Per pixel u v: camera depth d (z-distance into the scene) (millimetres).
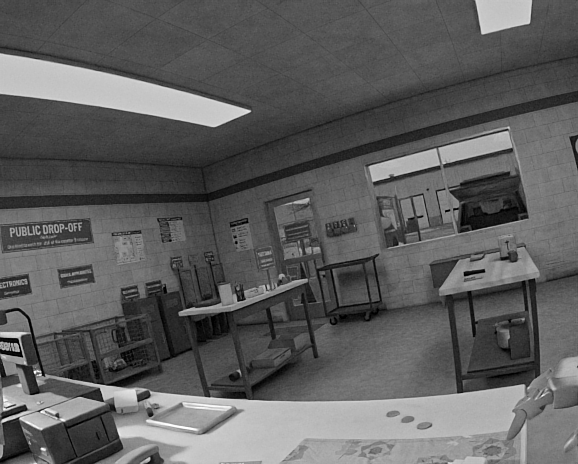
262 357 3935
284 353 4013
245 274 7523
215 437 823
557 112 4642
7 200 4341
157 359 5006
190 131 5538
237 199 7495
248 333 6763
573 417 1637
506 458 468
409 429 676
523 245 4737
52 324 4607
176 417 974
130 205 6185
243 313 3499
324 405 904
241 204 7458
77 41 2589
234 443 778
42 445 651
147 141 5496
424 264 5885
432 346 3827
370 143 6174
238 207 7496
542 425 1719
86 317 5094
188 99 4242
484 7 2990
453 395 764
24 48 2386
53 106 3526
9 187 4389
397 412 763
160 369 5001
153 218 6565
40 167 4850
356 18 3222
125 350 4610
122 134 4941
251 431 830
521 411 389
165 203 6866
